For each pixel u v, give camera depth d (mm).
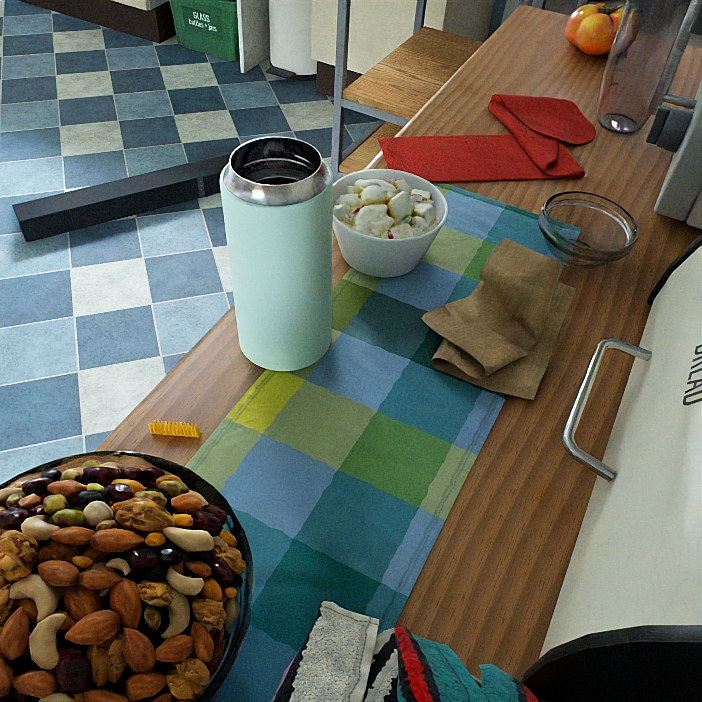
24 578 304
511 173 760
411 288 624
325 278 502
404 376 552
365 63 2526
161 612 320
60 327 1815
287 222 444
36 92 2636
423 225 600
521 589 438
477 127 828
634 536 373
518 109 847
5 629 293
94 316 1850
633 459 430
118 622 301
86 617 297
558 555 455
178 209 2190
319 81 2723
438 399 538
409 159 767
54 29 3013
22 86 2661
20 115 2517
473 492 484
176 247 2063
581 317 612
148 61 2860
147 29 2953
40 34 2972
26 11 3121
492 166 767
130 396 1674
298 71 2788
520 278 560
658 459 405
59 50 2881
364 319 594
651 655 313
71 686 289
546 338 585
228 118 2586
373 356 565
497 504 478
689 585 320
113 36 2999
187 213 2178
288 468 488
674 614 314
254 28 2776
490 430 522
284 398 530
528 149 782
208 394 529
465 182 747
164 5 2908
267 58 2941
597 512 433
